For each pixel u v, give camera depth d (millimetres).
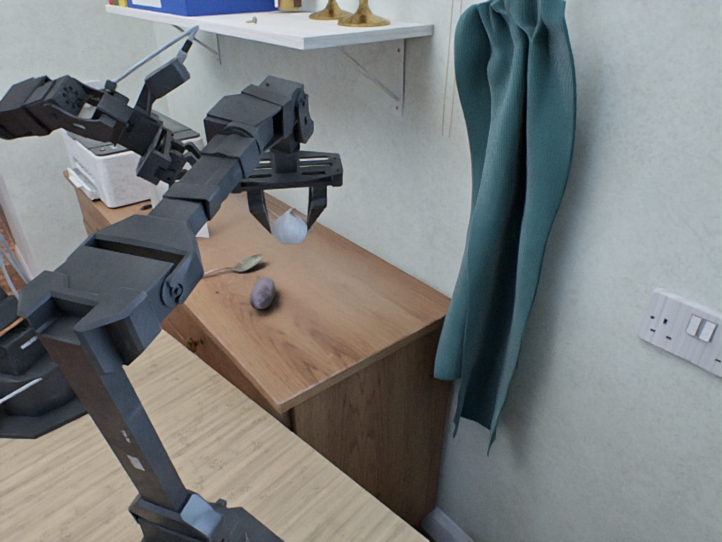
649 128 675
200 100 1763
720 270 664
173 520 508
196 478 762
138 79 1916
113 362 383
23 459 794
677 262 703
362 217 1244
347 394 935
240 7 1095
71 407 874
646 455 840
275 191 1551
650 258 730
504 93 757
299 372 874
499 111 767
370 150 1138
